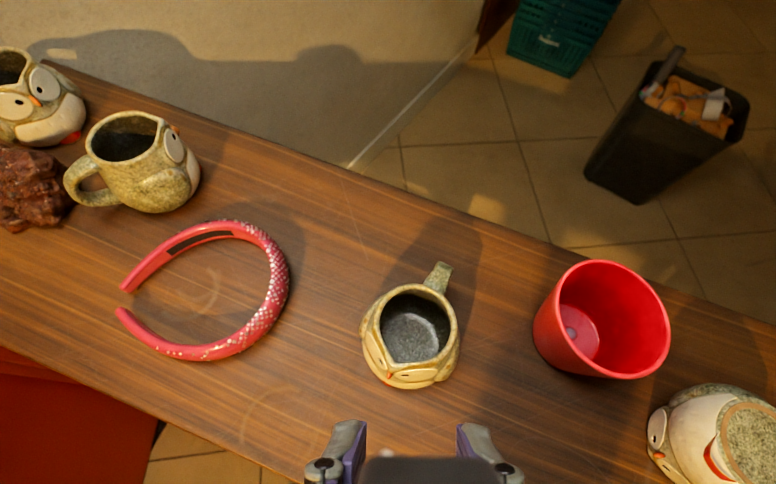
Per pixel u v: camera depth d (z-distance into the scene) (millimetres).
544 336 381
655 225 1754
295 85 1062
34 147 492
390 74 1497
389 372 329
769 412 322
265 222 468
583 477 370
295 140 1207
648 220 1763
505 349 420
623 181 1715
